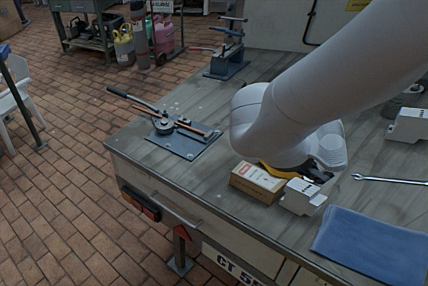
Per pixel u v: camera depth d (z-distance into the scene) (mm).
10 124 3195
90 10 3179
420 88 719
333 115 255
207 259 1467
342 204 649
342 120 816
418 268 521
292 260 621
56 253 1781
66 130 2756
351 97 225
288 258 627
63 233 1878
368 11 192
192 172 846
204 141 900
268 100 303
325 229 614
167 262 1521
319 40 1041
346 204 647
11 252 1894
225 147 876
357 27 199
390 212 610
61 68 3906
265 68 1103
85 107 2958
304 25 1050
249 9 1163
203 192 784
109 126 2588
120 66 3396
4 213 2189
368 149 728
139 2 2654
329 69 224
